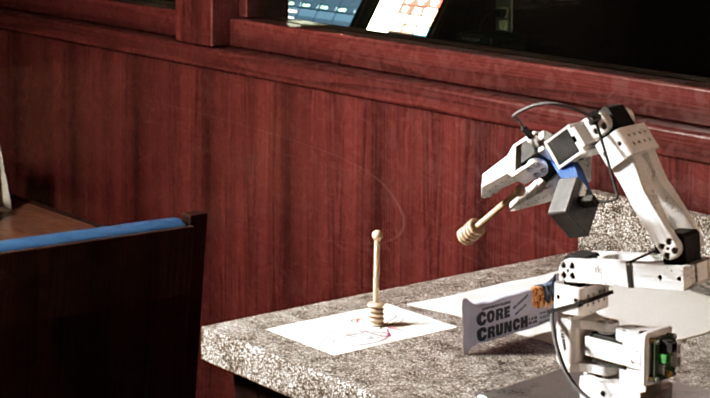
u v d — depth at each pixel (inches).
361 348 74.45
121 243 99.26
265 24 117.01
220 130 119.72
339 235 109.81
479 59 100.52
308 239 112.40
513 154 68.26
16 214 129.66
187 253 102.10
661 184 65.33
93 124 133.30
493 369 71.68
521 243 96.84
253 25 118.06
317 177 111.30
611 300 82.61
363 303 81.76
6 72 144.09
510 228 97.47
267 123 115.31
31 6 142.60
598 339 66.47
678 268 63.60
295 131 112.91
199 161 121.98
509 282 85.70
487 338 74.25
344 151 108.96
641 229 88.17
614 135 64.88
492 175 68.57
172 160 124.73
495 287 84.78
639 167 64.73
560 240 94.43
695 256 64.43
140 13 129.38
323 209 110.98
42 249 96.29
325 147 110.48
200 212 103.32
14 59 142.87
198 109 121.74
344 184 109.14
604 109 65.68
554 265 89.46
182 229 101.54
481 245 99.43
